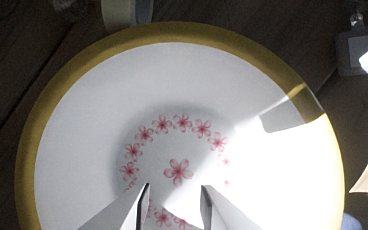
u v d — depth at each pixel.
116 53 0.153
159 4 0.196
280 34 0.189
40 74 0.205
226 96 0.174
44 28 0.204
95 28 0.200
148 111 0.193
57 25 0.203
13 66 0.207
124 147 0.195
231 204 0.101
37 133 0.157
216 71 0.161
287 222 0.160
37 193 0.161
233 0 0.191
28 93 0.206
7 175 0.210
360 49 0.174
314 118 0.143
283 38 0.189
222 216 0.086
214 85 0.171
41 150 0.160
